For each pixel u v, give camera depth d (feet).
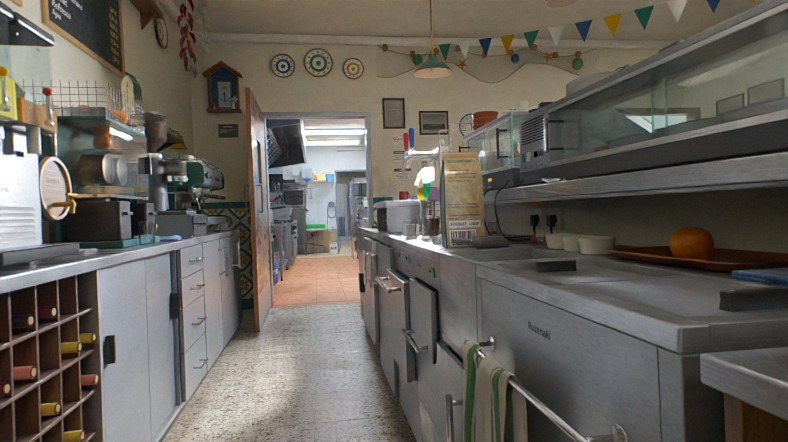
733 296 1.975
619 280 2.833
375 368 10.675
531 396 2.471
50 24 8.184
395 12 16.298
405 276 7.771
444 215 5.314
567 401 2.486
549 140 5.165
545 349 2.700
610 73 4.552
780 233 3.380
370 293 10.133
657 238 4.558
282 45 18.079
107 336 5.309
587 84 4.634
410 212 9.664
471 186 5.326
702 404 1.713
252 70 17.924
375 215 18.686
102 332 5.227
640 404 1.923
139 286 6.345
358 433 7.593
